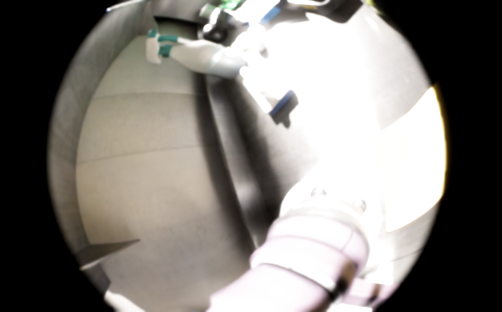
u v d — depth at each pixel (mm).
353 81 94
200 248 201
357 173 115
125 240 102
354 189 91
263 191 268
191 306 94
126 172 156
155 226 162
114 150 143
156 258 129
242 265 237
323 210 78
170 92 278
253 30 171
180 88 300
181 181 235
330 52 101
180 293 108
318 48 114
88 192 69
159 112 240
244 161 272
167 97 264
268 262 68
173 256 156
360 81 84
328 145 149
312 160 173
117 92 152
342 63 95
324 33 89
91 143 94
